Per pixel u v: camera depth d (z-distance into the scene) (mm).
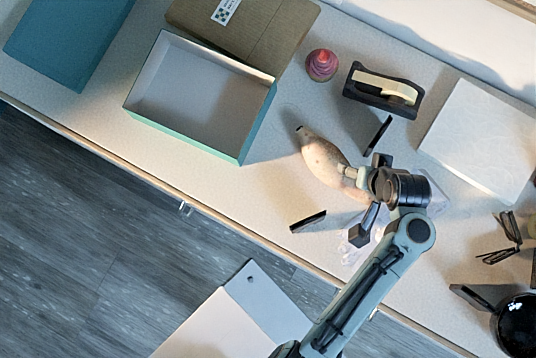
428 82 1166
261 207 1148
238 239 2057
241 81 1185
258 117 1108
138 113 1187
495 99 1124
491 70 1112
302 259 1129
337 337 682
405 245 703
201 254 2056
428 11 1035
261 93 1179
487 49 1050
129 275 2058
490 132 1115
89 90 1202
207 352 1185
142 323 2032
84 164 2126
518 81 1098
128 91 1197
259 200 1150
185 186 1162
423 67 1171
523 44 976
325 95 1174
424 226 707
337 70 1156
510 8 872
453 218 1125
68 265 2075
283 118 1171
